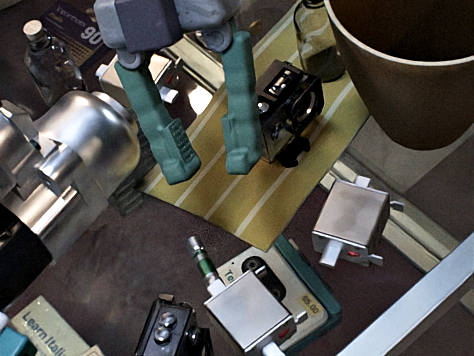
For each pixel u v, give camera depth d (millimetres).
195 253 738
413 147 762
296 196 763
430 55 789
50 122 732
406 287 1230
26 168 670
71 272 1324
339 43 668
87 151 724
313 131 794
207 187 779
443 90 646
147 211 1359
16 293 712
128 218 1357
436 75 628
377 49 773
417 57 792
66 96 748
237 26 627
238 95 628
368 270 1252
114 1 615
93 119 730
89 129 727
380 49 775
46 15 1255
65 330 1144
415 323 698
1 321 436
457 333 1185
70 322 1281
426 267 1237
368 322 1212
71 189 714
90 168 725
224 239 1313
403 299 710
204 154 798
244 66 619
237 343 673
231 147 641
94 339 1261
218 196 773
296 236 1297
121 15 593
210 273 725
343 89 813
